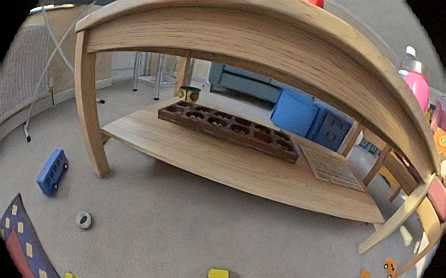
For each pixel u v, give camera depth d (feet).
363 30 3.338
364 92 0.348
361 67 0.306
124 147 1.584
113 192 1.042
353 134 1.804
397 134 0.340
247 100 5.933
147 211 1.025
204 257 0.843
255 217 1.249
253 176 0.987
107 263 0.550
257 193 0.890
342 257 0.877
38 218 0.393
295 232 1.157
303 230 1.185
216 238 0.997
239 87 4.961
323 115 2.259
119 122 1.144
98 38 0.461
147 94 3.648
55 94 1.866
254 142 1.260
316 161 1.434
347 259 0.843
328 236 1.128
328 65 0.359
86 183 0.977
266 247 0.994
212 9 0.354
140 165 1.427
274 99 4.857
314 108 2.439
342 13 3.393
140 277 0.579
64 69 1.837
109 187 1.064
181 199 1.232
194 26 0.402
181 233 0.961
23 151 0.638
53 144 1.100
